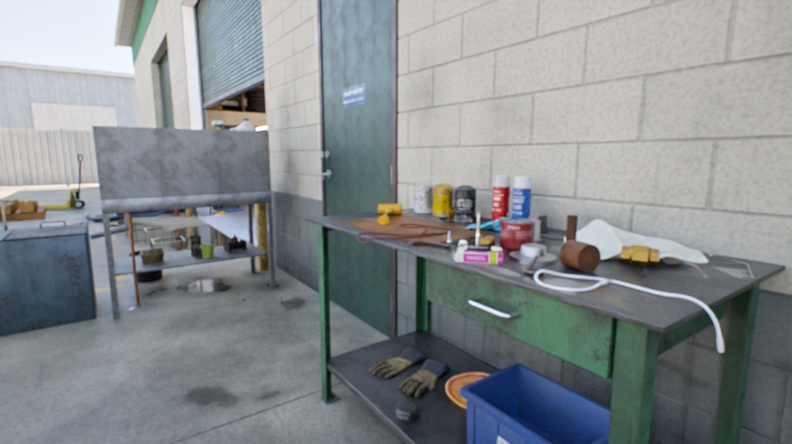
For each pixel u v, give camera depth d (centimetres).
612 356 80.4
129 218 296.4
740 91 110.1
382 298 265.4
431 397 164.4
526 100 164.1
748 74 108.5
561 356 87.4
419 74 216.2
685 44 119.2
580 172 148.2
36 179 1508.2
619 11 132.8
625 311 74.4
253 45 508.4
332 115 299.8
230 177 329.6
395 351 202.9
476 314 107.0
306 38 324.5
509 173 173.9
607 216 141.6
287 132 374.6
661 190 127.3
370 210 268.1
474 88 185.8
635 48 130.0
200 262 328.8
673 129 123.3
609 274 97.3
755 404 113.4
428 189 197.7
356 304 295.0
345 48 276.2
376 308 272.6
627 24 131.3
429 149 214.8
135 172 292.8
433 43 205.3
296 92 349.7
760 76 106.7
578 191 149.4
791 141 103.0
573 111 148.3
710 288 87.2
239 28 548.5
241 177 334.5
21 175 1483.5
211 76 700.9
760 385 112.2
